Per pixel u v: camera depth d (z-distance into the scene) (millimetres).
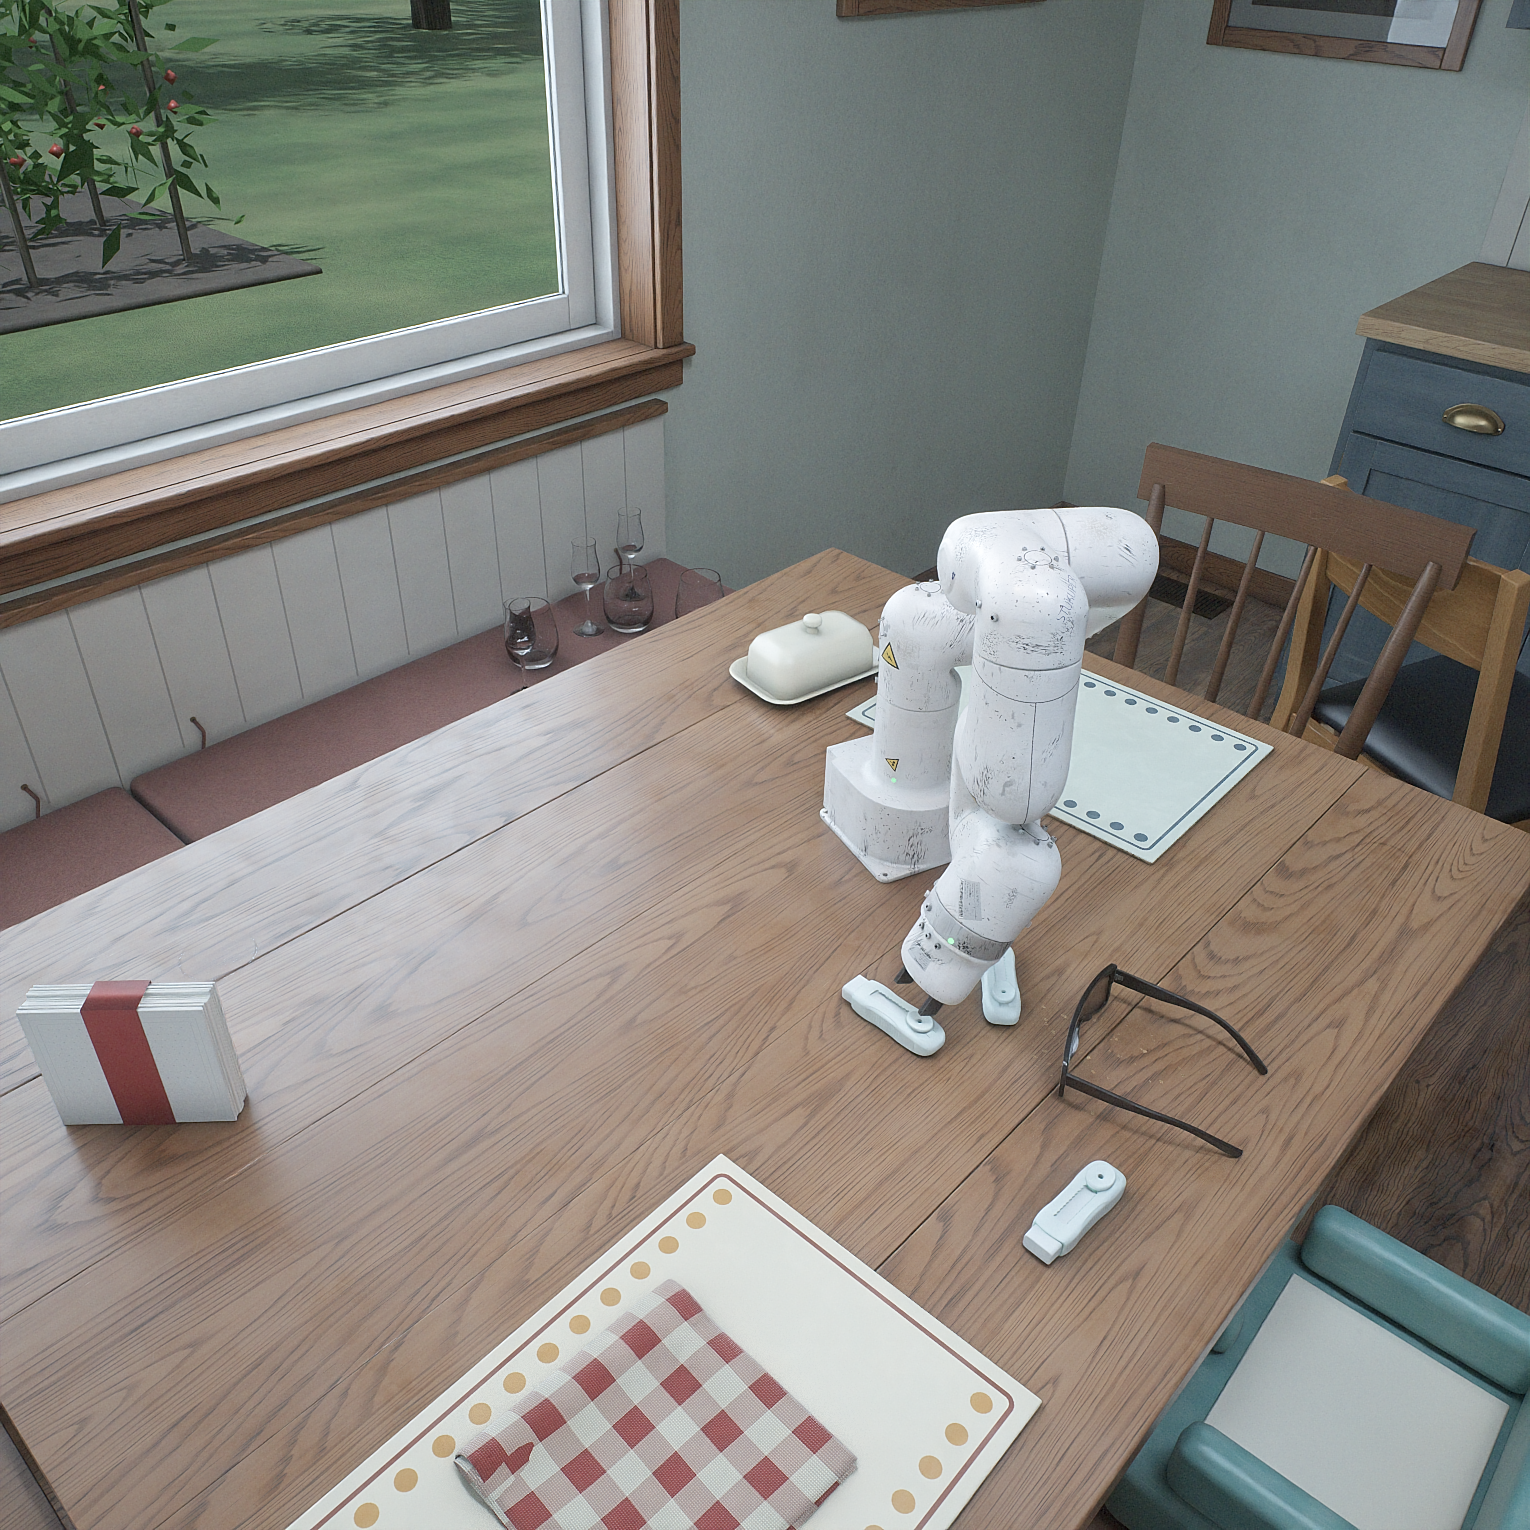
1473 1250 1830
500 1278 910
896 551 3233
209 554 1847
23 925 1193
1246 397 3274
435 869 1275
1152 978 1175
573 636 2281
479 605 2275
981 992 1155
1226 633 1900
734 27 2199
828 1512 782
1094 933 1223
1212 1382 1082
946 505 3318
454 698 2103
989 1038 1110
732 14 2185
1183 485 1873
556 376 2223
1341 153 2900
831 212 2560
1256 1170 1004
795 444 2771
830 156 2495
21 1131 1003
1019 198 3008
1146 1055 1098
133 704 1871
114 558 1773
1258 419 3276
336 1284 903
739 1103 1044
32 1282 898
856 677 1566
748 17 2212
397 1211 953
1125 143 3222
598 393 2290
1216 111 3045
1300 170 2972
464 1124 1020
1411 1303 1101
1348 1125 1042
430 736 1466
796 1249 930
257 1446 810
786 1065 1079
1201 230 3181
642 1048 1090
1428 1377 1086
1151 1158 1010
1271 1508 936
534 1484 786
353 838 1311
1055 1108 1049
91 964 1154
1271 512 1818
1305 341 3119
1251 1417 1054
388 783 1390
